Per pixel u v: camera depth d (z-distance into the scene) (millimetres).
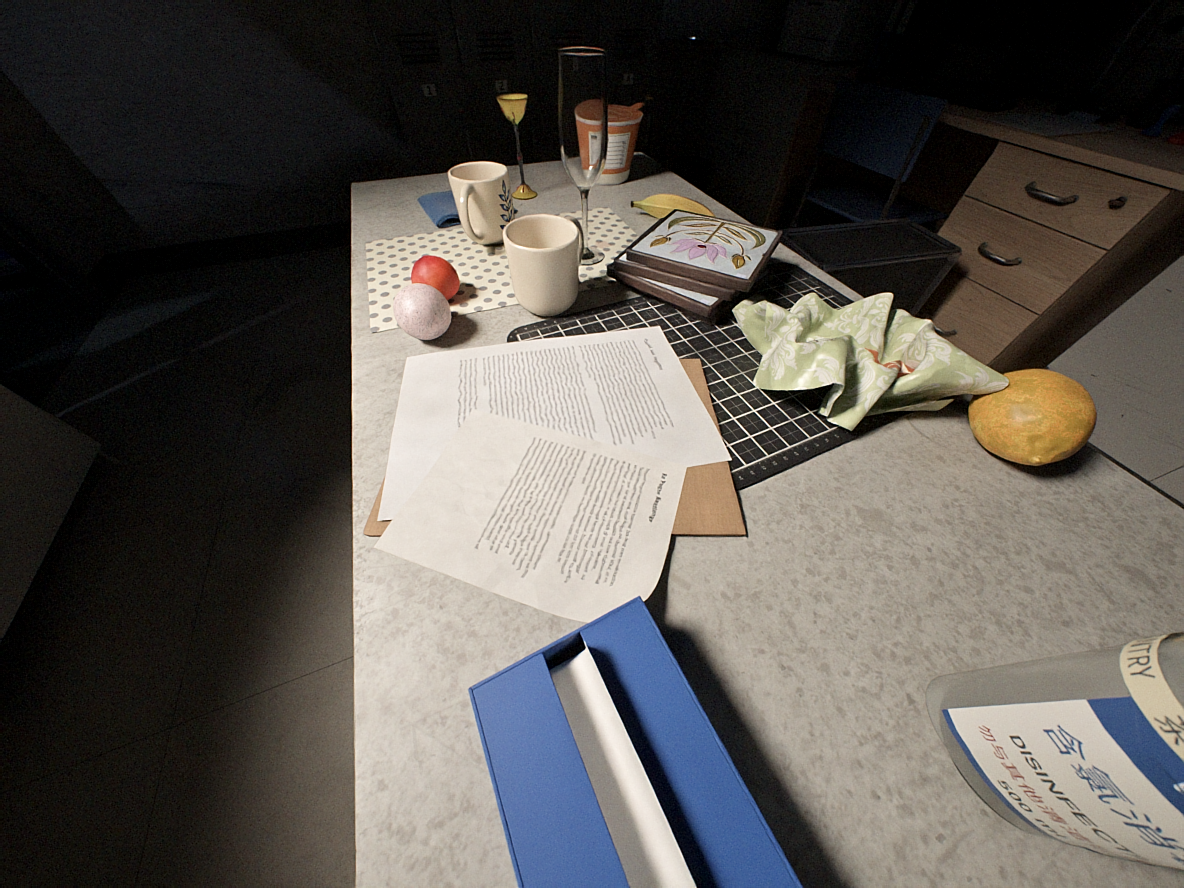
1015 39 1274
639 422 349
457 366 403
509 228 418
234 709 819
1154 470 1114
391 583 266
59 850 685
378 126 1850
